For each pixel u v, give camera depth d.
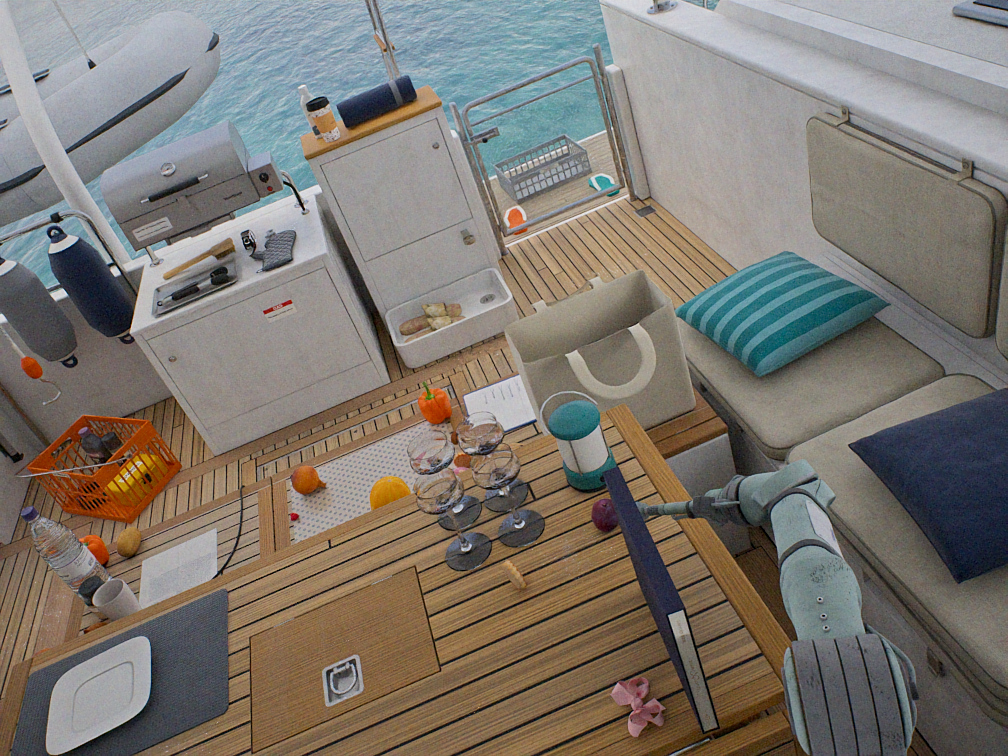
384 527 1.645
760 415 1.981
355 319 3.234
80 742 1.429
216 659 1.504
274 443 3.327
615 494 1.165
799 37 2.487
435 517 1.624
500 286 3.594
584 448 1.490
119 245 3.603
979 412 1.556
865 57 2.222
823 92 2.195
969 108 1.898
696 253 3.479
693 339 2.286
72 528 3.290
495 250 3.907
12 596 3.069
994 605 1.381
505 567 1.408
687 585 1.330
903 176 1.910
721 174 3.058
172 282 3.235
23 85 3.354
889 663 0.754
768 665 1.186
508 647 1.341
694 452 2.027
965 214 1.763
